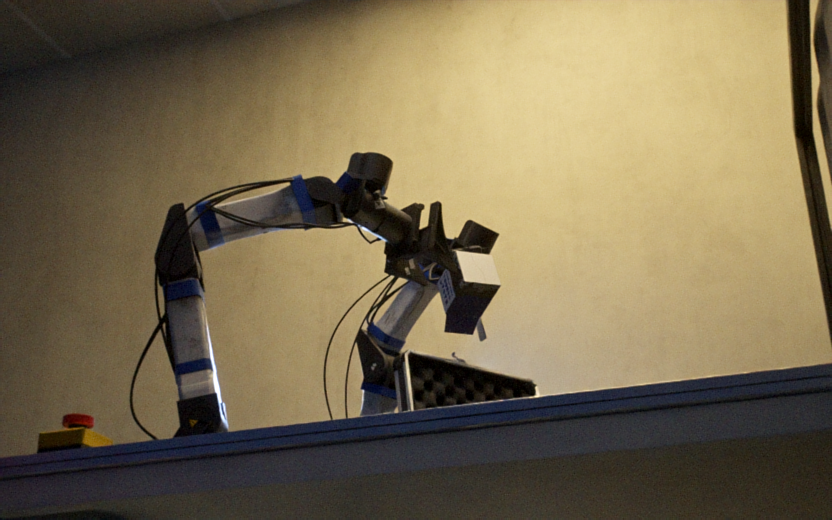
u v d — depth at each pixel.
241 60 3.455
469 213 2.983
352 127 3.218
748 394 1.064
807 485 1.435
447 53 3.206
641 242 2.789
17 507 1.296
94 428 3.118
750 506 1.554
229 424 2.980
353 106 3.245
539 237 2.887
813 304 2.590
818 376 1.049
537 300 2.822
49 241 3.433
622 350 2.699
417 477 1.183
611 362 2.697
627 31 3.035
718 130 2.835
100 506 1.288
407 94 3.198
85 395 3.170
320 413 2.903
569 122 2.987
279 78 3.377
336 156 3.197
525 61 3.107
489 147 3.040
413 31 3.277
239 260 3.171
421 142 3.119
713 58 2.918
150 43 3.611
